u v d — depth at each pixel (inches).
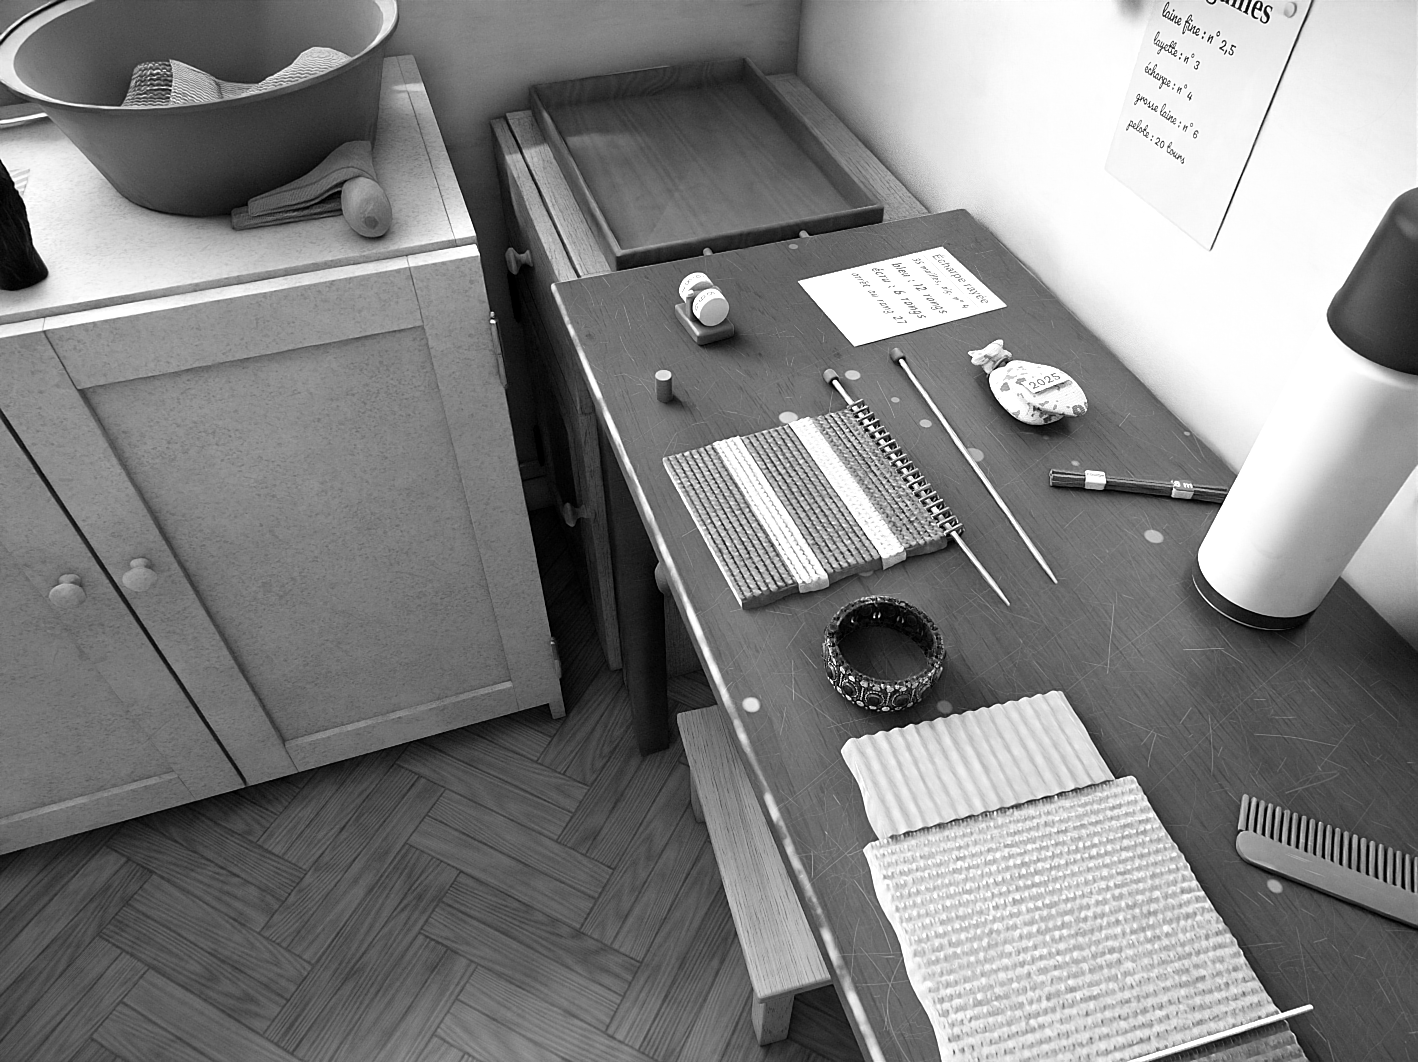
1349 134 23.49
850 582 25.85
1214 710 23.19
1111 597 25.51
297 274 33.34
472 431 39.32
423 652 47.97
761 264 36.18
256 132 32.73
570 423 45.34
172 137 31.99
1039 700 22.88
